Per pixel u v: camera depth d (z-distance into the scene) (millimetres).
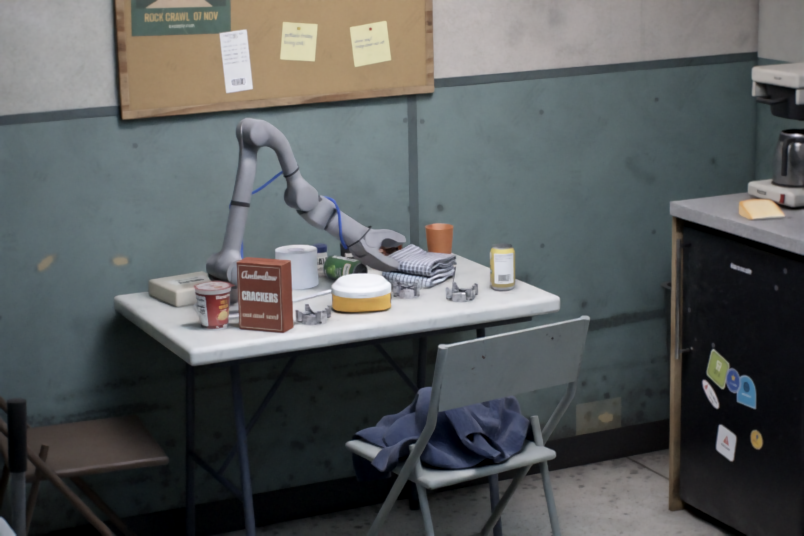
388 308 4588
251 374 5051
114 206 4779
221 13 4780
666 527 5085
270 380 5080
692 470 5098
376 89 5021
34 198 4681
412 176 5143
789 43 5427
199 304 4406
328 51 4936
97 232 4773
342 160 5039
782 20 5443
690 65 5476
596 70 5335
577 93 5325
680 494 5169
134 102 4727
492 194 5269
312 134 4984
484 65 5174
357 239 4698
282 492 5167
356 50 4970
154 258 4857
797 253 4654
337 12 4924
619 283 5525
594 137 5381
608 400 5595
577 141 5358
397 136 5098
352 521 5181
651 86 5431
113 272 4815
